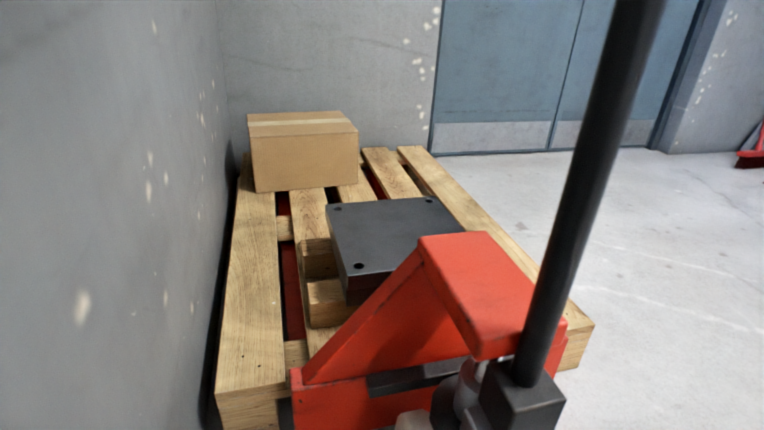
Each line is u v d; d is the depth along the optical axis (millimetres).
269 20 1553
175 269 672
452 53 1930
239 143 1748
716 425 848
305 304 907
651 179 2090
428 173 1612
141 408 469
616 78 298
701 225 1665
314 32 1616
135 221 506
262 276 985
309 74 1688
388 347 674
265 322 851
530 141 2289
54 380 302
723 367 993
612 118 310
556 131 2303
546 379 474
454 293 511
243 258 1045
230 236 1393
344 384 682
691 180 2113
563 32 2027
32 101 303
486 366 490
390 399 735
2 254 257
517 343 465
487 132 2187
